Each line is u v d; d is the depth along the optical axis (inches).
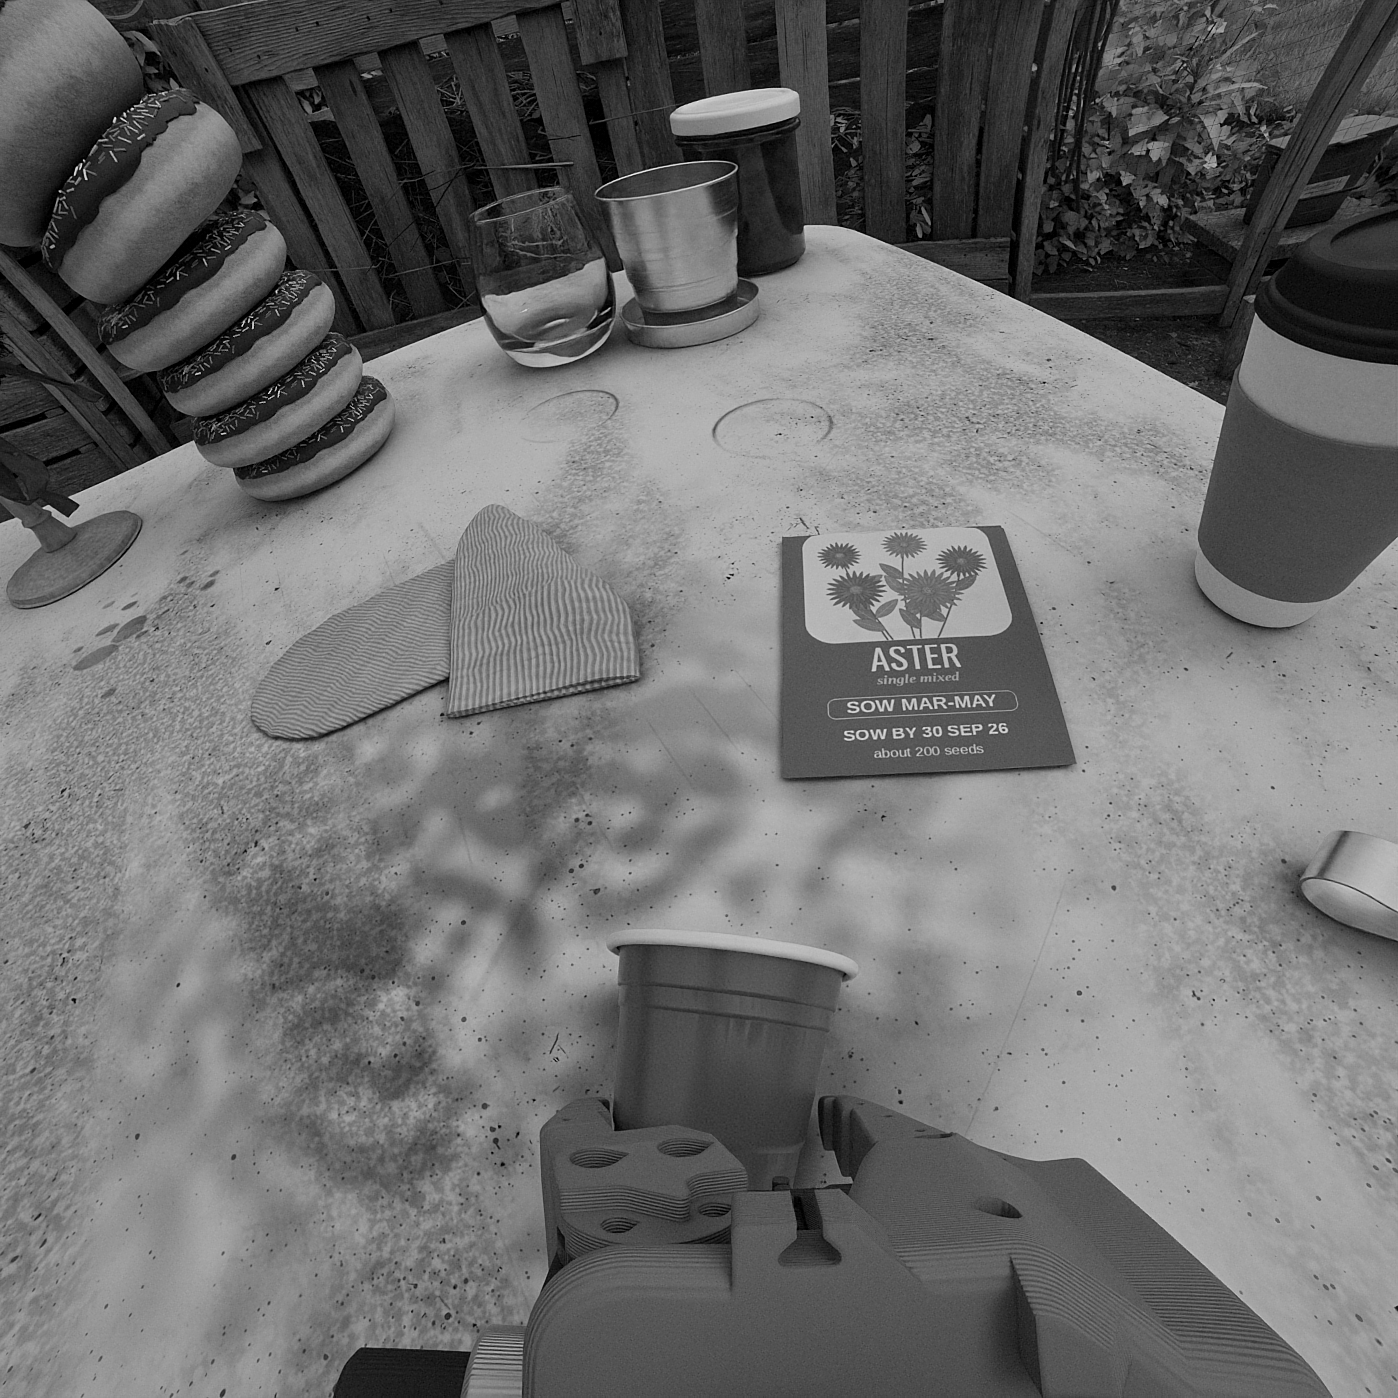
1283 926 5.89
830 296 16.48
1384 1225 4.53
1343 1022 5.30
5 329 74.70
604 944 7.13
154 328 10.70
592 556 11.13
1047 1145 5.22
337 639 10.78
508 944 7.25
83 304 87.82
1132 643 8.35
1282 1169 4.78
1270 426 6.27
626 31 54.18
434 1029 6.78
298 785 9.19
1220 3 105.43
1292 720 7.23
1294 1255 4.49
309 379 12.56
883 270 17.27
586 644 9.40
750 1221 1.98
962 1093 5.64
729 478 11.87
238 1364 5.09
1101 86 73.66
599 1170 2.64
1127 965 6.02
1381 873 5.30
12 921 8.48
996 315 14.68
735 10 52.71
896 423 12.22
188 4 54.98
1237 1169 4.83
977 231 65.69
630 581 10.59
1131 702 7.82
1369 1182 4.67
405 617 10.78
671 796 8.09
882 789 7.73
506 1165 5.84
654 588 10.40
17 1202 6.19
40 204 9.45
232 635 11.75
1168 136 75.36
